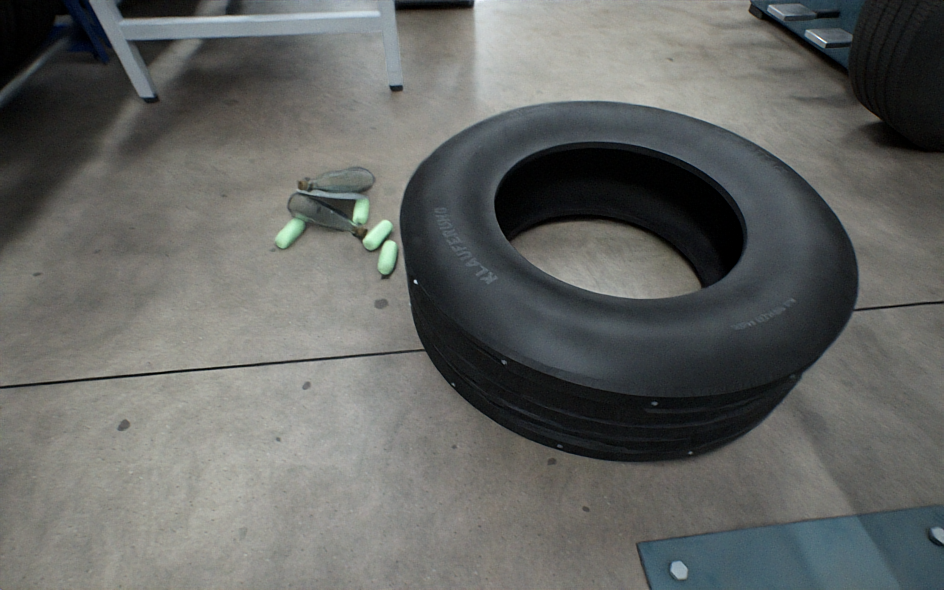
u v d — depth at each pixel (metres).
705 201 1.064
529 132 0.937
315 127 1.388
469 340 0.668
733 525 0.669
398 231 1.084
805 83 1.596
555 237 1.073
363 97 1.512
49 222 1.099
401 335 0.889
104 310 0.925
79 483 0.704
